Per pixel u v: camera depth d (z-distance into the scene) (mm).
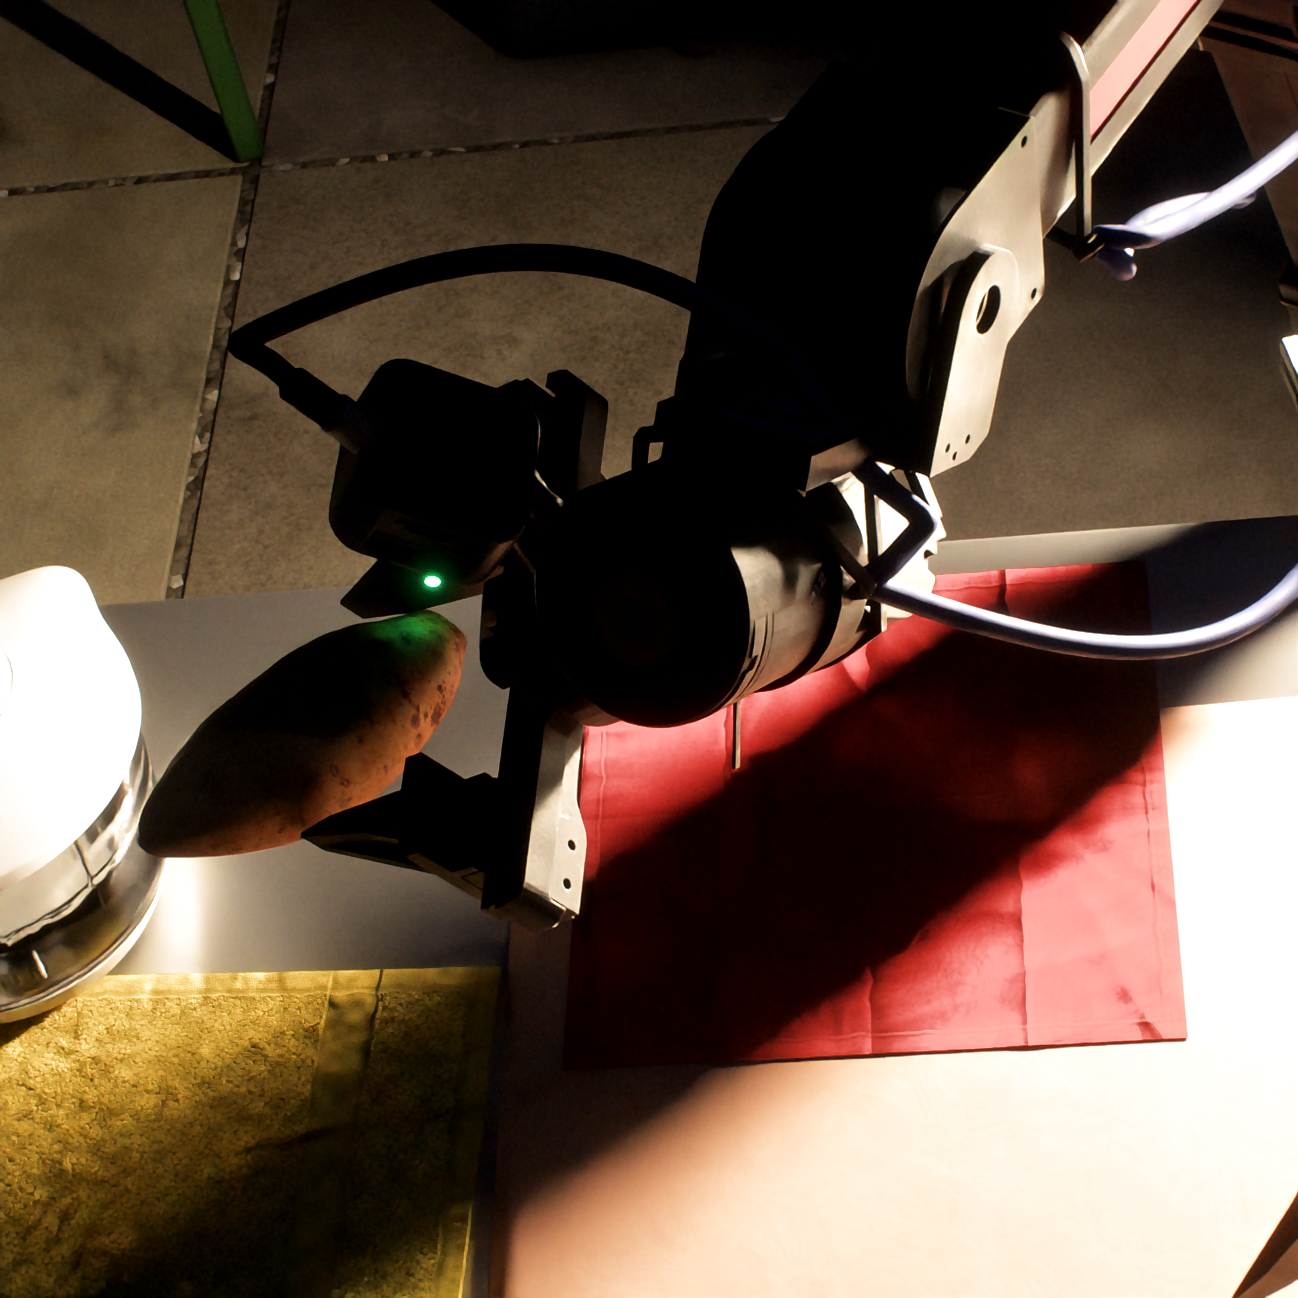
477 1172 1140
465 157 2921
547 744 841
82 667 1181
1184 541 1284
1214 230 2697
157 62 3091
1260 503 2486
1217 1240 1075
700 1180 1123
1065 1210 1092
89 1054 1197
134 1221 1145
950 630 1271
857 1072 1142
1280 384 2567
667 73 2954
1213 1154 1097
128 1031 1201
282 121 2999
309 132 2982
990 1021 1146
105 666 1183
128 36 3126
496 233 2844
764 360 787
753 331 735
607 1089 1154
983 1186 1103
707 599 728
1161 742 1217
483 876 826
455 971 1195
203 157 2982
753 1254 1099
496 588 843
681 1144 1134
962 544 1302
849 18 2943
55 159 3016
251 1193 1144
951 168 756
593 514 740
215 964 1221
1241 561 1272
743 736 1252
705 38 2968
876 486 770
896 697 1253
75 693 1170
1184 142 2777
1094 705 1234
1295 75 985
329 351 2776
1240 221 2700
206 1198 1146
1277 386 2566
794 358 742
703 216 2814
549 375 905
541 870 824
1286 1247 952
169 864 1257
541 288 2786
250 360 757
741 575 722
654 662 741
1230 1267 1067
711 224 768
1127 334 2632
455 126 2953
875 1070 1141
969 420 778
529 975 1193
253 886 1243
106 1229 1144
